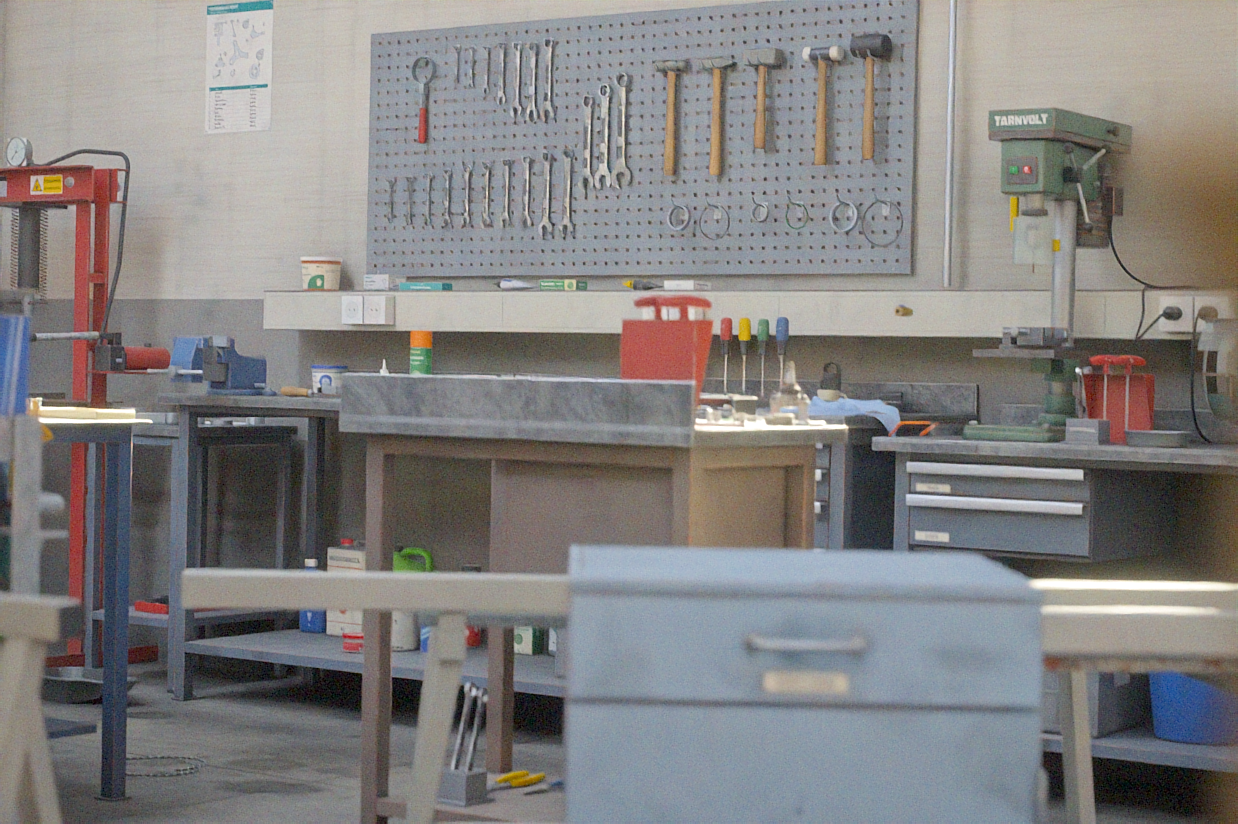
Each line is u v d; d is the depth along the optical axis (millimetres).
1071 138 5711
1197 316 5619
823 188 6534
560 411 4270
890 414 5901
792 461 4440
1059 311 5869
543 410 4291
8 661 2557
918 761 2524
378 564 4572
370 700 4584
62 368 8293
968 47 6305
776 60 6577
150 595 8046
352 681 7532
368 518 4587
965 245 6310
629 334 4227
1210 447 5495
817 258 6544
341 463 7559
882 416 5858
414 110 7362
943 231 6347
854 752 2523
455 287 7295
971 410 6284
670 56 6821
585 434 4238
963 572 2698
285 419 7695
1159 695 5535
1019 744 2526
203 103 7906
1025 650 2524
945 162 6344
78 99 8248
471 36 7234
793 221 6588
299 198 7661
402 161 7390
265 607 3394
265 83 7745
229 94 7836
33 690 2560
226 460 7845
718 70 6696
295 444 7671
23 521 3165
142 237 8069
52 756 6030
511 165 7147
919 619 2522
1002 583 2564
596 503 4332
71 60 8268
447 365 7313
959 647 2523
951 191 6285
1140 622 3081
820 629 2521
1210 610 3364
